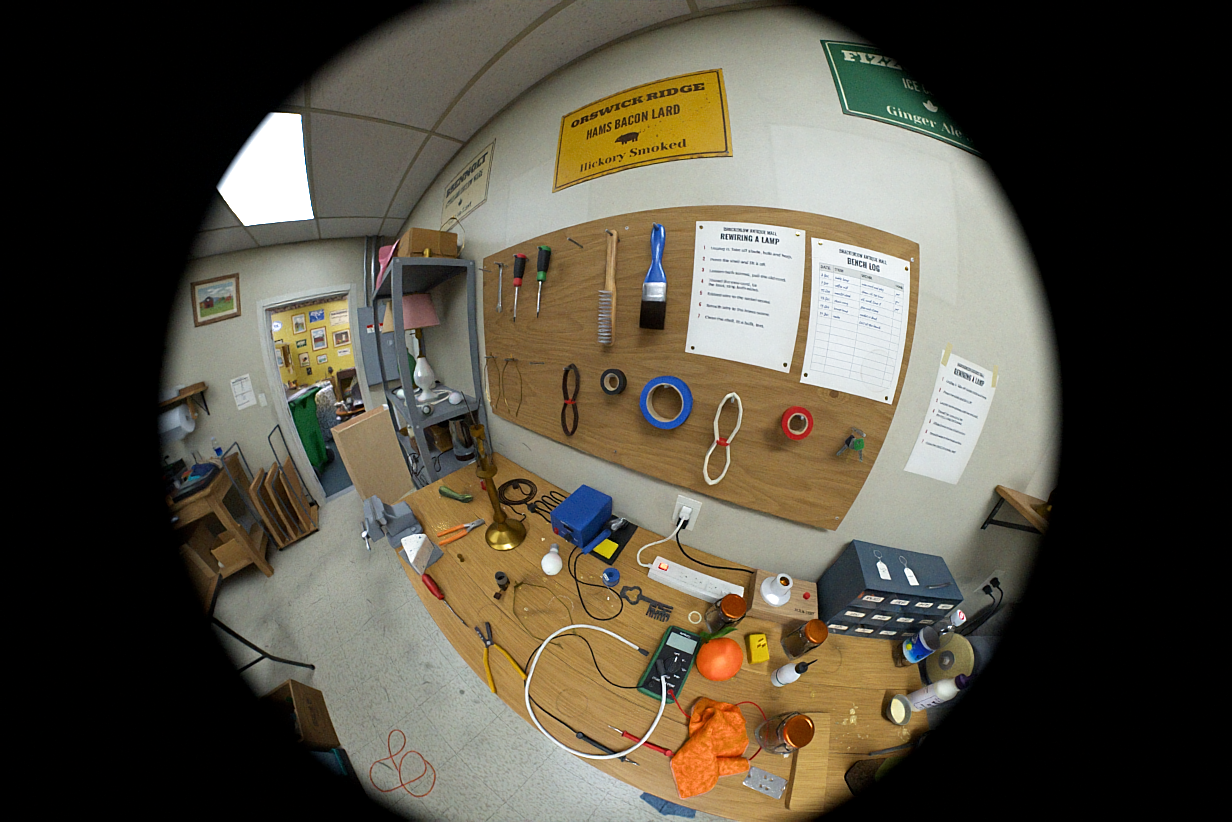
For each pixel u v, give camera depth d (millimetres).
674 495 627
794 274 306
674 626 388
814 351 330
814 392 350
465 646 310
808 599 367
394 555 1153
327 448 1795
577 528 594
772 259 318
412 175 699
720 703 216
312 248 736
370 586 852
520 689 252
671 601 473
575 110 364
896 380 241
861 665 164
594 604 467
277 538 579
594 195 467
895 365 236
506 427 985
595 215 489
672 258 416
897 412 266
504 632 367
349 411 2099
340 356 3631
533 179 532
